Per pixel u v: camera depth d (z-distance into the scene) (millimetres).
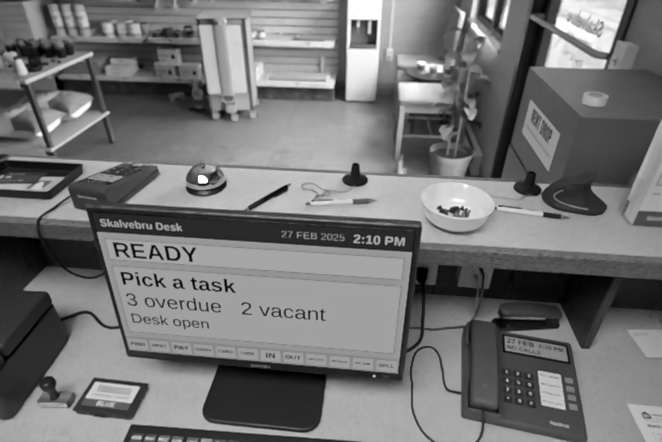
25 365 831
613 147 978
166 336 773
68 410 824
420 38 4568
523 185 922
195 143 3725
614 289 852
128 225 669
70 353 934
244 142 3745
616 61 1375
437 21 4465
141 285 723
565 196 852
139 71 4840
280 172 994
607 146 979
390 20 4505
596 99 998
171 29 4503
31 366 847
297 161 3444
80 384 871
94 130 3957
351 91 4555
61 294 1084
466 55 2579
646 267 737
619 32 1420
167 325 760
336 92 4851
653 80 1182
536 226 816
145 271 708
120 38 4527
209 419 796
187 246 677
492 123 2915
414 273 659
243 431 791
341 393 856
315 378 869
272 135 3873
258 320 733
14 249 1062
